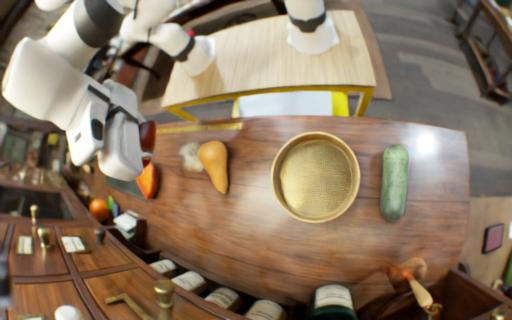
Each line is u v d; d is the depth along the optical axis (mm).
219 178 387
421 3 820
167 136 537
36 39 733
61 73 107
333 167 329
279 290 323
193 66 644
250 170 399
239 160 414
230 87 596
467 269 132
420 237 225
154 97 2160
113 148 210
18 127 552
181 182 477
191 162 473
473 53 528
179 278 341
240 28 647
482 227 151
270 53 556
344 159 322
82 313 71
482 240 141
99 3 100
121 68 2284
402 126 277
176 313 134
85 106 157
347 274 276
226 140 439
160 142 548
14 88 51
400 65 990
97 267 156
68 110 137
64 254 138
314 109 1010
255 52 583
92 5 94
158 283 145
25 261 65
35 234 125
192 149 480
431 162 238
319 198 330
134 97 310
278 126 390
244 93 595
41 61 73
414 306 183
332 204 306
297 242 331
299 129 369
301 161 344
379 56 1074
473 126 625
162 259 438
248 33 620
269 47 563
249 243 370
